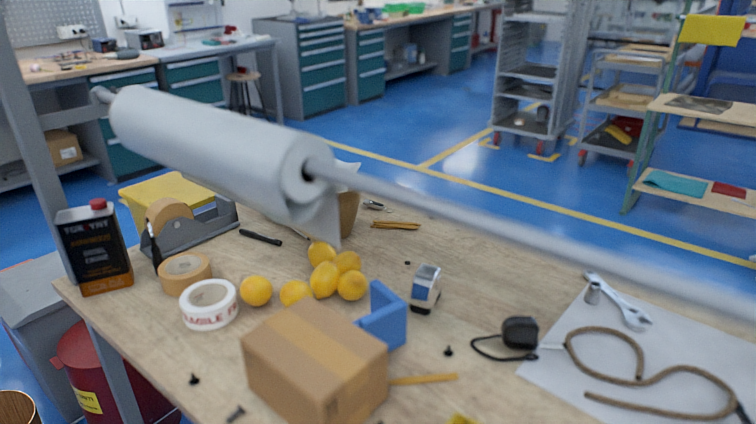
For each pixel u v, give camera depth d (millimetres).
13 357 2146
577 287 1096
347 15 5736
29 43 3607
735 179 3769
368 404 778
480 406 809
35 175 985
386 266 1177
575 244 483
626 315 986
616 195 3536
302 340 782
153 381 881
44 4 3611
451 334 963
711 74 5519
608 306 1033
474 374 871
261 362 762
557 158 4189
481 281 1119
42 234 3105
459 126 4997
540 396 826
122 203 3489
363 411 772
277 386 753
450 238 1291
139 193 2179
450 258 1205
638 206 3379
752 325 397
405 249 1244
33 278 1734
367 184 626
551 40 9919
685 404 807
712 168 3965
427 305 1000
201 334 970
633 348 922
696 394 825
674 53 3067
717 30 2688
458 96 6063
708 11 5261
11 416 1632
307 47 4938
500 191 3612
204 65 4047
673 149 4357
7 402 1609
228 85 5127
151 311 1034
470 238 1290
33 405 1586
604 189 3628
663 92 3185
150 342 951
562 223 3175
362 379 739
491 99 5923
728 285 2567
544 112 4435
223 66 5016
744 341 936
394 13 6389
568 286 1100
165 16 4406
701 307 417
